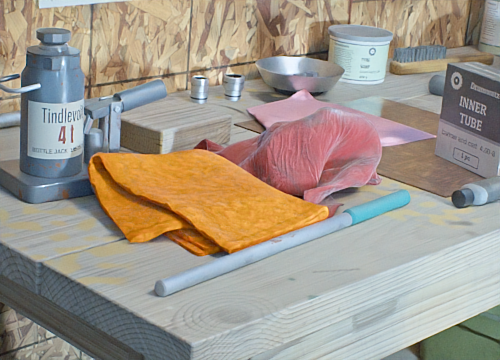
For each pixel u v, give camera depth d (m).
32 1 1.565
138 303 1.017
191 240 1.152
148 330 0.988
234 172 1.299
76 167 1.281
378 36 1.922
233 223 1.174
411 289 1.179
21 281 1.119
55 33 1.237
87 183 1.276
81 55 1.654
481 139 1.457
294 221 1.198
